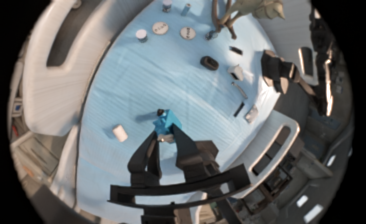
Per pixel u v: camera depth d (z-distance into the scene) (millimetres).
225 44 295
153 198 536
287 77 265
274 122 479
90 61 215
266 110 471
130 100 312
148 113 342
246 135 496
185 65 305
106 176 407
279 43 293
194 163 87
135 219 516
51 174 245
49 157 304
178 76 315
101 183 397
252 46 310
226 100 383
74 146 326
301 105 1895
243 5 113
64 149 254
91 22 108
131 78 287
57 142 446
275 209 1582
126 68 269
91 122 302
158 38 252
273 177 3996
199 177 79
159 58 281
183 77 319
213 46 293
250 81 374
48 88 89
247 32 279
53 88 106
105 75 259
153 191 78
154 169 124
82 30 107
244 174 68
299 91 1556
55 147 400
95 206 379
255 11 97
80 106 292
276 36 271
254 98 413
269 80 384
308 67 1372
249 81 373
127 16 204
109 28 183
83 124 293
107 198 416
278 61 273
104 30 171
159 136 135
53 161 322
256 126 496
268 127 507
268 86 403
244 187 55
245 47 309
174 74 310
